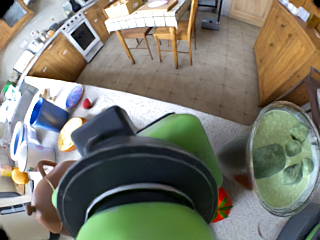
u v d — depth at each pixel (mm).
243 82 1164
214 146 183
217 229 135
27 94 528
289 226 86
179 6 699
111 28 935
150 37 1739
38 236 100
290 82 560
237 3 1289
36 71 961
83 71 1808
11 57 671
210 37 1508
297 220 80
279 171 55
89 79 1669
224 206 116
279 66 658
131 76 1477
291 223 87
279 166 56
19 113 491
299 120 65
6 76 699
